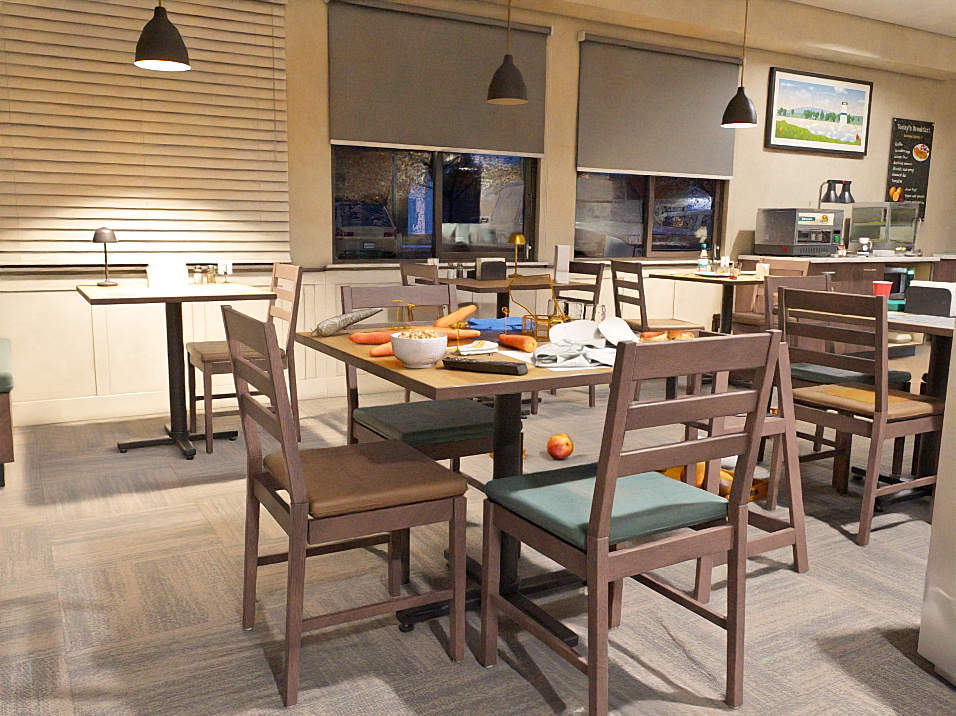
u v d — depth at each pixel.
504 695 1.872
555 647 1.730
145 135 4.280
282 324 4.835
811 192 6.940
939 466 1.932
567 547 1.666
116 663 1.981
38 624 2.165
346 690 1.882
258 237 4.642
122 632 2.130
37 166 4.054
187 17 4.295
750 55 6.361
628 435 4.234
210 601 2.311
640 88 5.864
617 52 5.722
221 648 2.058
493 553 1.931
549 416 4.629
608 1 5.279
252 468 2.086
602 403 4.993
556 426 4.400
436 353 1.786
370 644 2.089
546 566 2.586
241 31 4.427
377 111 4.913
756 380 1.707
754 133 6.507
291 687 1.800
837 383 3.365
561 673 1.968
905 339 6.997
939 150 7.731
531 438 4.143
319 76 4.728
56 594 2.339
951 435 1.894
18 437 4.008
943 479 1.921
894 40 6.721
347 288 2.670
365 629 2.166
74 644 2.066
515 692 1.884
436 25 5.024
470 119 5.228
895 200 7.484
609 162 5.822
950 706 1.856
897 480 3.368
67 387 4.312
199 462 3.641
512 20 5.291
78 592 2.354
